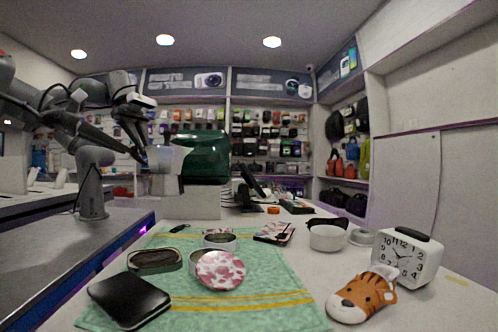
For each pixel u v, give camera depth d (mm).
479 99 579
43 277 191
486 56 450
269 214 748
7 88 129
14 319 95
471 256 526
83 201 525
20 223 402
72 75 1894
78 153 505
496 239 419
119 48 1611
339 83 1820
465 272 530
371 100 1364
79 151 505
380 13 952
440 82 820
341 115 2078
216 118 2546
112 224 530
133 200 2293
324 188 2508
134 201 2317
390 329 139
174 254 335
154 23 1300
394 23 868
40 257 245
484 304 113
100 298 165
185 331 159
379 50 1123
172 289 242
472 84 596
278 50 1912
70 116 226
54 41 1109
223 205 901
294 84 2407
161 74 2211
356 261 334
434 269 193
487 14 317
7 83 122
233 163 2494
